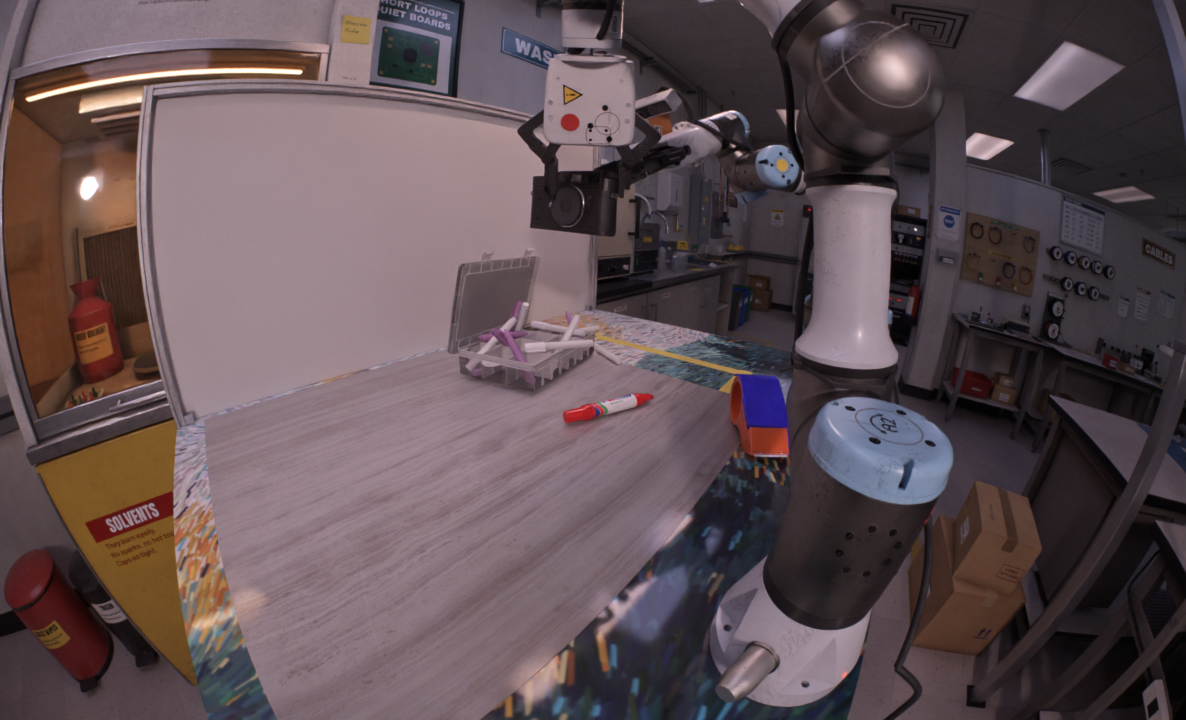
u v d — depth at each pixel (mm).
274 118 491
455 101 759
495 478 454
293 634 207
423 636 239
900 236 3970
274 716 134
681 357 897
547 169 437
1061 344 1565
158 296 401
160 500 486
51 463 254
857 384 228
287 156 535
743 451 518
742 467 481
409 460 474
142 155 310
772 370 826
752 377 568
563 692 206
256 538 292
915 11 1159
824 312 260
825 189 231
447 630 249
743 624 212
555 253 1160
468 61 1552
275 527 315
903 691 611
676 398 685
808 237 303
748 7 165
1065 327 1619
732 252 4965
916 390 2675
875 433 165
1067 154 1529
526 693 204
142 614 387
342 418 559
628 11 2087
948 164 2084
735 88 3363
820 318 265
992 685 402
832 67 137
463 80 1568
